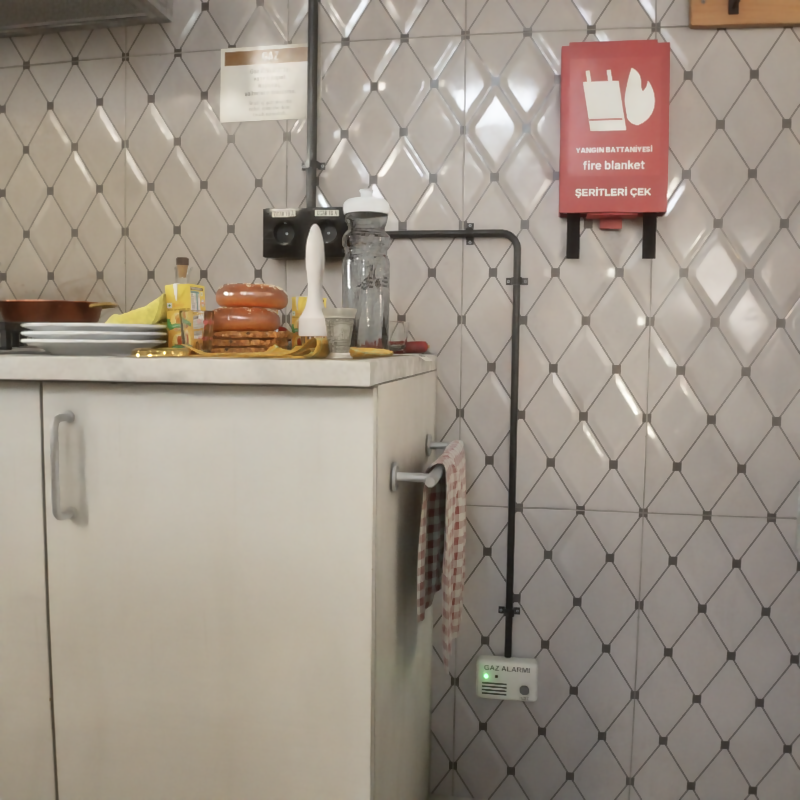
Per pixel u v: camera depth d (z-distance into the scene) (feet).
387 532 3.414
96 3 4.844
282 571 3.203
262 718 3.266
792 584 4.699
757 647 4.760
